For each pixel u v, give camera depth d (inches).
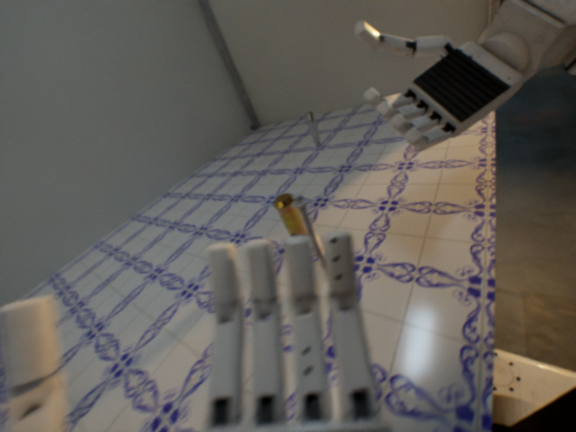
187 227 19.35
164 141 28.52
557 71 87.35
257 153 28.35
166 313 12.30
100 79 23.32
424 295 8.41
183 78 29.80
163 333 11.29
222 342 4.58
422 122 10.08
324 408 3.95
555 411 7.99
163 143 28.45
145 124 26.78
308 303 4.79
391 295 8.84
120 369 10.50
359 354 4.24
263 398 4.24
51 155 20.96
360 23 9.78
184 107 30.16
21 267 19.93
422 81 10.53
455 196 11.63
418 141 8.52
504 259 40.36
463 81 10.00
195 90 31.15
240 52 33.06
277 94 34.24
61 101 21.22
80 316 14.79
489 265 8.42
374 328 8.13
